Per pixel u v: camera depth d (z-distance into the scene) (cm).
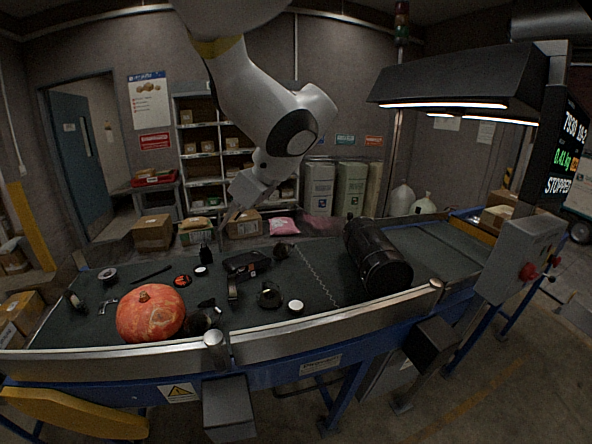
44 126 177.8
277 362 44.8
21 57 132.4
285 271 73.9
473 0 125.7
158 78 192.1
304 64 217.7
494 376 95.3
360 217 78.2
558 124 22.8
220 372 41.7
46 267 199.8
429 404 91.5
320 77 228.3
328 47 212.2
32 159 174.0
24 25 118.5
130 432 43.6
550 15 67.3
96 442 75.1
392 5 179.4
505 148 168.1
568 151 26.8
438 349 44.3
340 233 98.8
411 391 85.3
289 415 96.2
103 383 37.6
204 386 40.1
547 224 35.1
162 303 47.2
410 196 291.9
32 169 174.9
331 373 116.1
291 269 74.8
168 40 175.9
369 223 71.3
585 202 205.1
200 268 74.5
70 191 246.1
